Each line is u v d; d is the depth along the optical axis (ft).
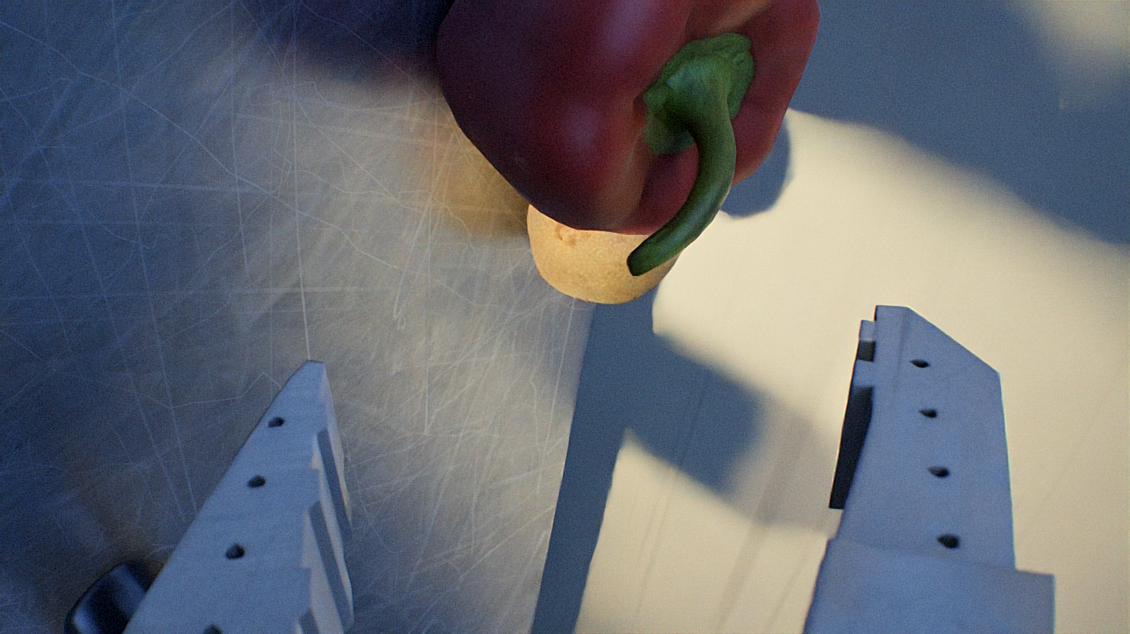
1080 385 0.986
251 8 0.549
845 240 1.121
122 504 0.666
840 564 0.203
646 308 1.377
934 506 0.263
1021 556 1.126
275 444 0.308
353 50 0.637
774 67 0.649
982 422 0.300
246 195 0.628
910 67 0.973
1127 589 1.028
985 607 0.190
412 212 0.782
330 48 0.620
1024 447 1.067
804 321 1.209
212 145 0.581
